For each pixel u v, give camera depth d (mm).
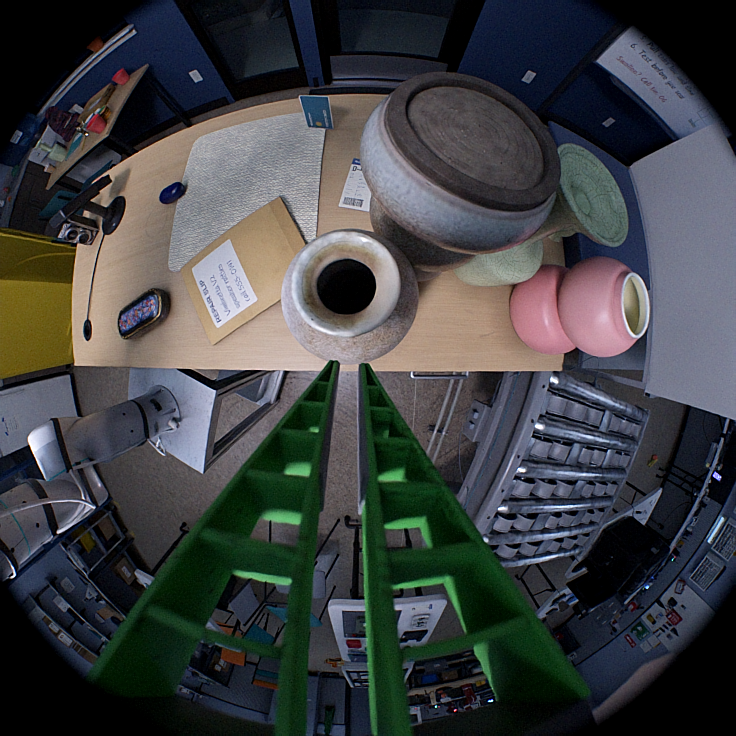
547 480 693
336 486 1462
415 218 119
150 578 810
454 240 124
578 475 655
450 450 1444
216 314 351
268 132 309
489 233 113
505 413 703
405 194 109
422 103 87
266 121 303
